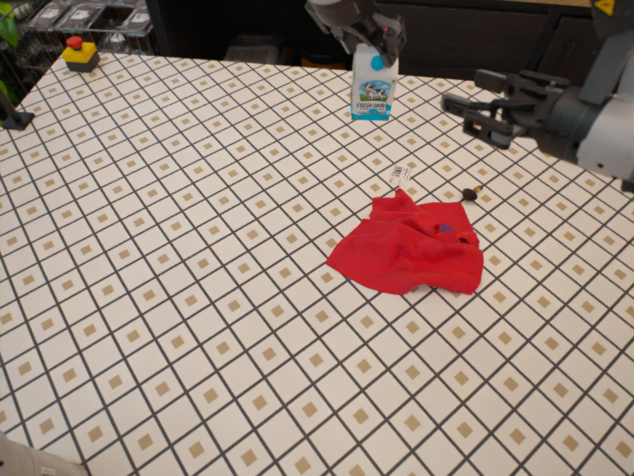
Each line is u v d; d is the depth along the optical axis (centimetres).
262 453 64.7
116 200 93.8
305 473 63.1
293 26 205.6
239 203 93.4
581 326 76.8
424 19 129.3
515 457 64.4
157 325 76.7
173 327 76.5
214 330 76.2
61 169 99.2
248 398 69.4
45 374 71.4
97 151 102.7
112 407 68.4
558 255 85.8
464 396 69.7
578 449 65.0
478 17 126.8
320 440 65.8
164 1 145.3
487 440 65.8
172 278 82.4
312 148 103.5
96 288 81.0
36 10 200.5
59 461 56.6
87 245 86.8
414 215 85.9
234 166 99.9
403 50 138.2
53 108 112.3
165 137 105.7
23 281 81.8
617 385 70.6
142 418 67.5
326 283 81.9
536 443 65.5
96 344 74.6
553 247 86.9
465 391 70.1
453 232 85.8
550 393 69.9
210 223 90.2
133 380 71.0
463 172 99.0
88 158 101.4
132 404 68.7
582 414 68.0
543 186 96.6
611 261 85.0
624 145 39.4
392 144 104.4
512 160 101.4
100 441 65.5
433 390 70.2
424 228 84.7
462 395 69.8
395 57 55.3
